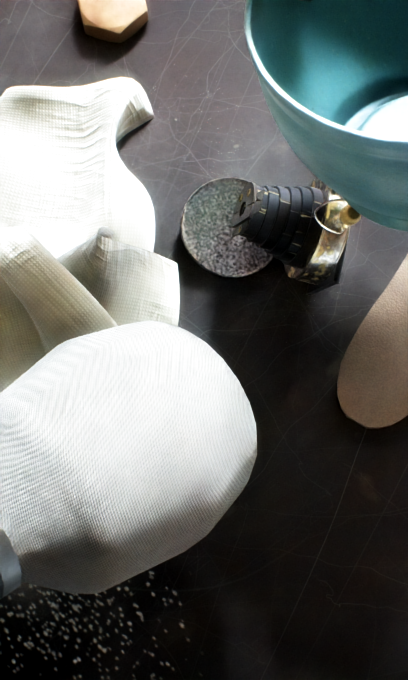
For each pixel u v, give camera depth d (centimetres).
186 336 84.9
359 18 90.4
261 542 95.9
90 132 101.1
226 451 83.1
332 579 95.3
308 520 96.2
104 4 102.9
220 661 94.2
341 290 99.7
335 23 89.9
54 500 79.3
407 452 97.1
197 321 99.4
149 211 100.7
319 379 98.3
